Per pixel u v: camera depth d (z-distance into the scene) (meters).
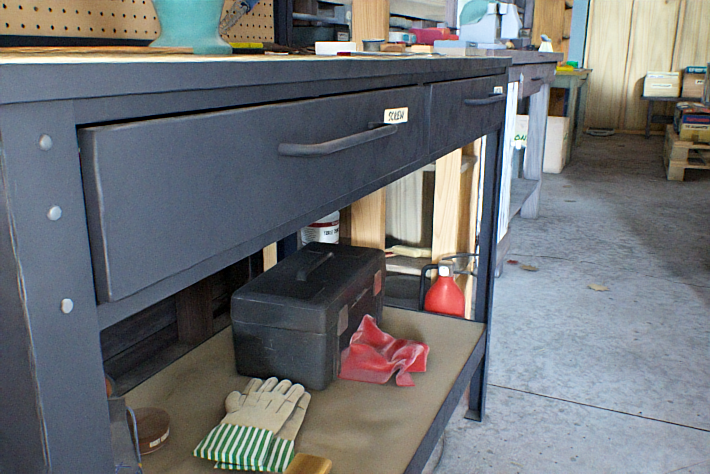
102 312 0.350
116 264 0.340
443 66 0.874
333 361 1.221
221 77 0.411
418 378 1.256
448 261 1.612
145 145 0.350
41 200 0.301
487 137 1.404
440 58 0.861
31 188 0.295
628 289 2.436
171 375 1.260
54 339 0.318
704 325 2.115
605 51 7.319
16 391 0.321
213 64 0.402
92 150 0.318
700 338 2.017
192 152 0.389
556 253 2.873
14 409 0.325
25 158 0.290
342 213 2.188
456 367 1.302
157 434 1.014
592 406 1.623
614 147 6.229
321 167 0.556
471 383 1.575
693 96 6.612
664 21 7.002
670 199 3.978
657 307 2.263
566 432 1.508
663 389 1.706
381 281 1.483
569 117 5.060
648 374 1.786
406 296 1.831
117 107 0.342
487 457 1.411
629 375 1.779
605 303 2.296
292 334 1.185
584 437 1.488
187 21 0.906
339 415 1.126
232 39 1.362
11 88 0.274
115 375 1.602
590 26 7.238
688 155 4.993
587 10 7.343
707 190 4.256
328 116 0.556
